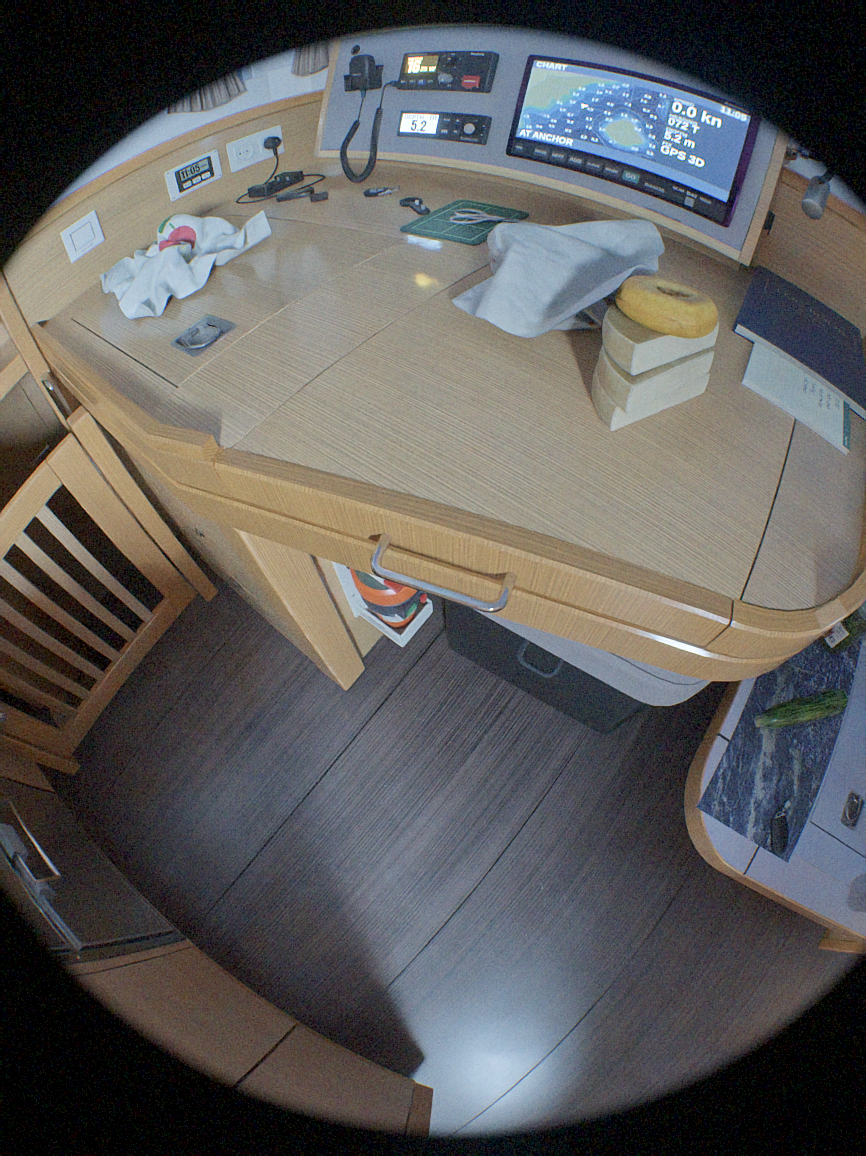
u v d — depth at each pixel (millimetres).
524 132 551
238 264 579
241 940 805
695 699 1077
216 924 817
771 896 557
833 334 516
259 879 882
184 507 692
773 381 446
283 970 780
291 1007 733
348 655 916
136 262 563
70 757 934
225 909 838
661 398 403
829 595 334
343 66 570
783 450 407
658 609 344
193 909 827
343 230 614
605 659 650
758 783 619
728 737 657
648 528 359
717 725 683
